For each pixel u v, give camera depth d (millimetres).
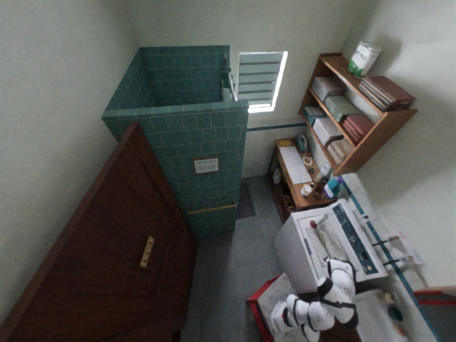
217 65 1562
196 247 2303
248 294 2085
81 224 503
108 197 608
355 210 1659
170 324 1368
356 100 1549
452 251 986
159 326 1140
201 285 2123
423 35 1038
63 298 459
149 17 1235
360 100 1508
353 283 837
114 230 660
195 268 2232
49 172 537
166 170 1190
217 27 1353
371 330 1390
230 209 1904
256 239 2481
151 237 948
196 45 1420
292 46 1562
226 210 1905
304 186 1864
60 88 602
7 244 417
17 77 469
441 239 1031
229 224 2275
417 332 1200
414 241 1176
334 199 1906
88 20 778
